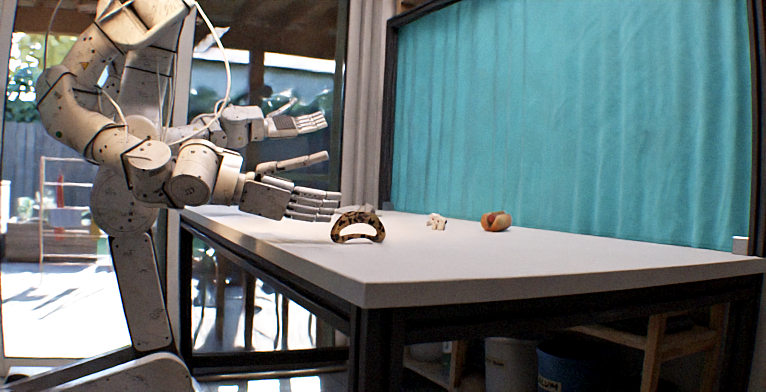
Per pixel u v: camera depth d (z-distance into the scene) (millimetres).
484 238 1322
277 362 2378
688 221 1267
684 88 1270
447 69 2230
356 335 702
